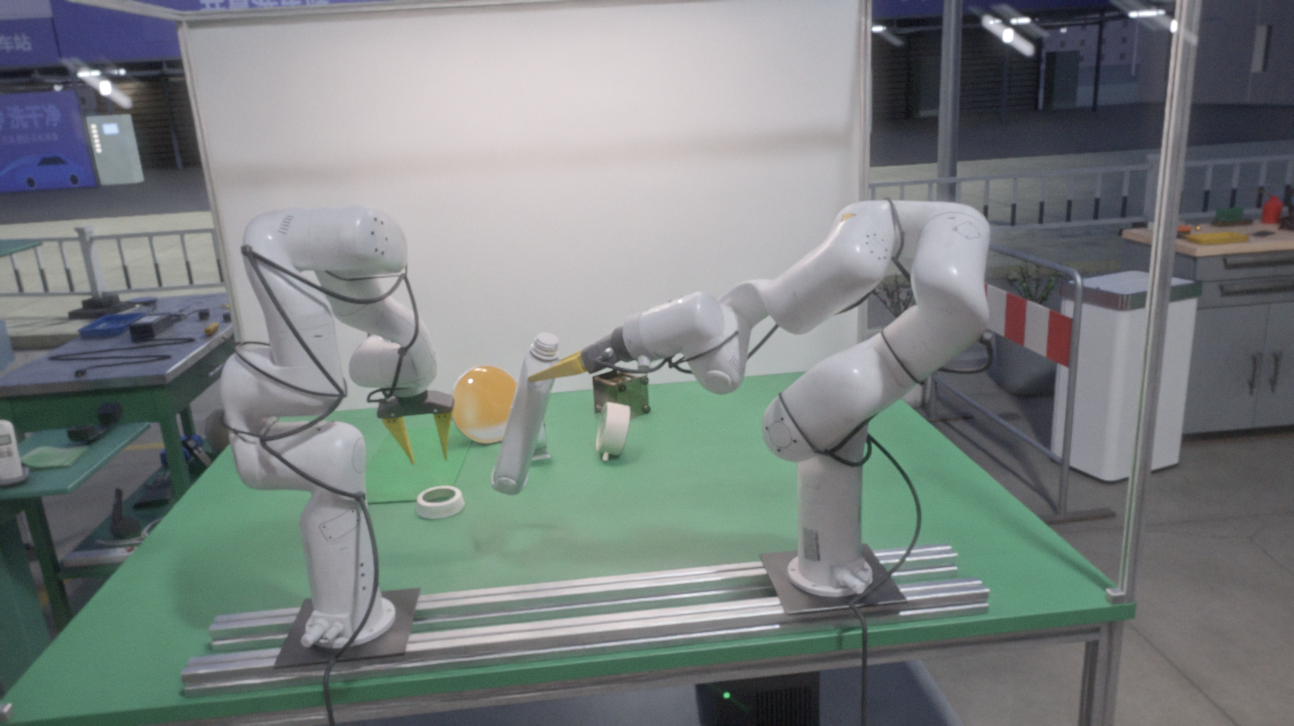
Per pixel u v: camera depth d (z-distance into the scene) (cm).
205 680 129.8
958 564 153.2
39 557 303.7
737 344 133.1
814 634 136.4
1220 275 377.1
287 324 115.1
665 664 134.7
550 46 227.7
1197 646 267.3
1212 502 351.9
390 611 138.6
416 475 201.5
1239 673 254.6
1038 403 464.4
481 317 244.8
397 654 129.9
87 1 171.0
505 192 236.4
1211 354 386.6
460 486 195.5
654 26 228.7
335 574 130.2
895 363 120.9
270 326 121.0
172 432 295.7
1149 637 272.7
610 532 171.4
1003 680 257.6
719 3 228.6
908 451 199.7
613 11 226.8
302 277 119.2
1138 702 245.6
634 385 227.7
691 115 235.5
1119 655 143.1
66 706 130.1
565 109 232.1
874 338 125.2
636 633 134.2
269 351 125.1
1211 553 316.3
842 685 222.7
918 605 137.4
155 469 447.3
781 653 136.0
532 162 235.0
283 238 122.0
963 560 154.4
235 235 233.0
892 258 125.7
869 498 178.8
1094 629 142.3
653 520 175.1
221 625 140.5
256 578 162.3
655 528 171.9
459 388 213.6
